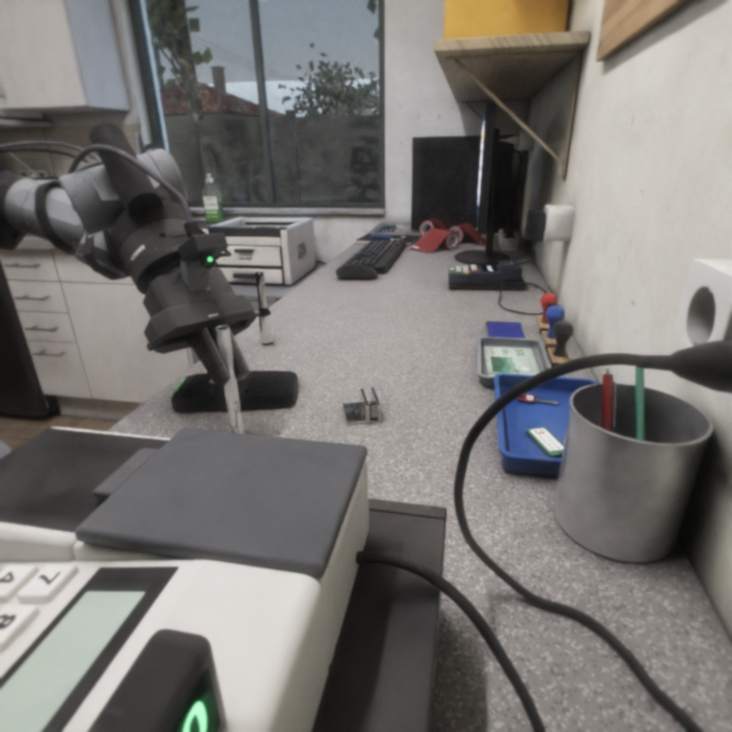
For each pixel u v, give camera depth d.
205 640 0.130
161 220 0.515
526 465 0.497
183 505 0.226
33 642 0.177
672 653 0.324
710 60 0.427
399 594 0.258
